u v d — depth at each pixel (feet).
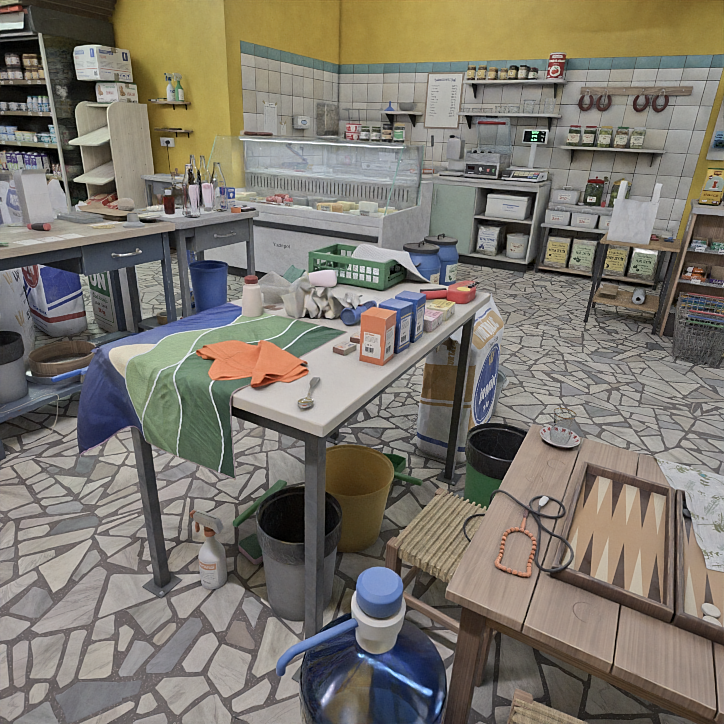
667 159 16.069
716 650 2.772
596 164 17.052
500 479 5.376
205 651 4.427
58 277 10.397
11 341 7.207
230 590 5.022
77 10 16.018
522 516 3.701
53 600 4.843
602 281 16.932
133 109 16.386
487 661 4.443
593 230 16.348
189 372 3.672
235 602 4.897
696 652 2.756
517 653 4.523
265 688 4.154
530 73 16.584
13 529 5.659
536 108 17.384
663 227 16.701
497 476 5.357
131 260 7.819
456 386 6.263
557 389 9.392
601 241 12.201
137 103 16.460
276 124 17.894
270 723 3.910
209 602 4.886
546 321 12.940
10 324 8.921
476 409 6.852
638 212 11.781
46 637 4.490
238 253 15.236
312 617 3.954
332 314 4.821
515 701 3.152
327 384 3.603
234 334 4.403
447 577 4.075
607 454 4.485
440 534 4.446
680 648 2.774
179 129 16.746
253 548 5.396
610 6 15.548
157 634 4.558
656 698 2.771
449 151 17.761
